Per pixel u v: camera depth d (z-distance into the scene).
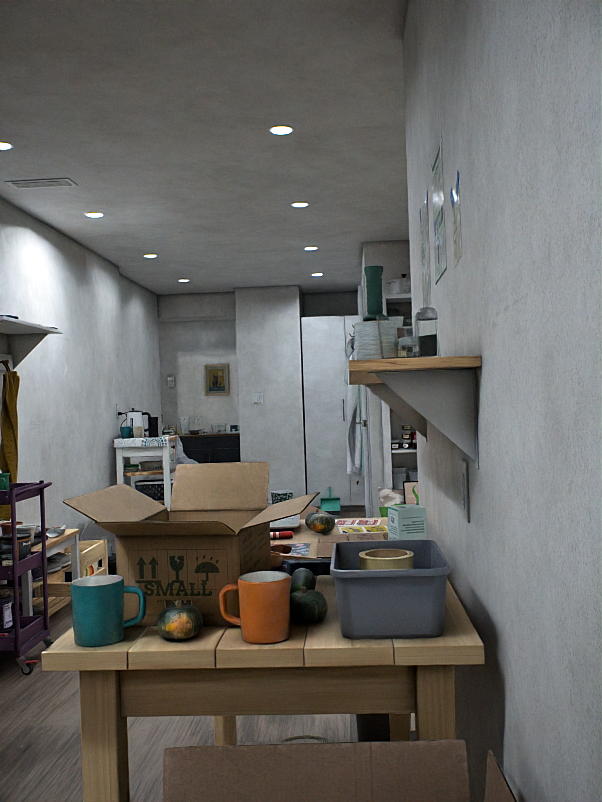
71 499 1.370
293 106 3.172
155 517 1.534
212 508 1.609
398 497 5.510
